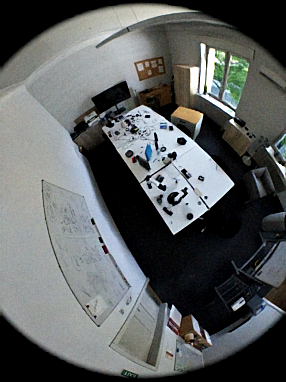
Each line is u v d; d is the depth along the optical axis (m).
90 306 0.688
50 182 1.394
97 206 2.530
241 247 1.970
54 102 1.999
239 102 1.689
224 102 2.285
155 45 1.525
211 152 2.884
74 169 2.407
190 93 2.698
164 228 2.618
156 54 1.896
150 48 1.626
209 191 1.936
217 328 1.091
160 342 0.644
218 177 1.962
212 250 2.181
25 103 1.057
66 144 2.593
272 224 1.464
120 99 2.865
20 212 0.686
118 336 0.503
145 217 2.798
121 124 2.766
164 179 2.213
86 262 1.168
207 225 1.979
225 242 2.148
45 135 1.696
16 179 0.761
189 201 1.984
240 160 2.594
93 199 2.543
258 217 2.030
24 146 1.012
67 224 1.296
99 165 3.622
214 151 2.870
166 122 2.639
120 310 0.931
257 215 2.056
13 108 0.703
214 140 2.968
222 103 2.387
